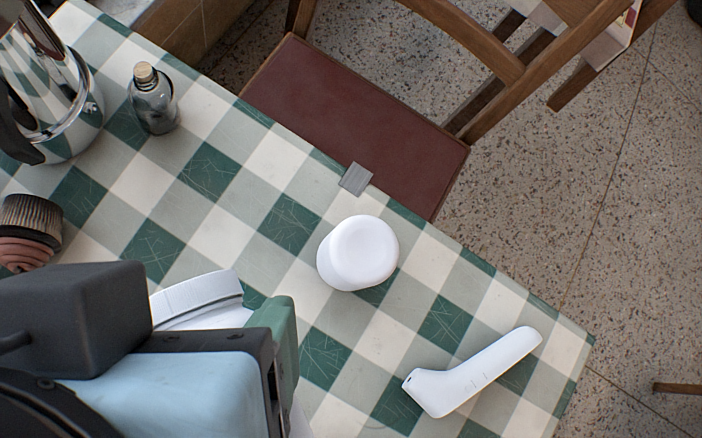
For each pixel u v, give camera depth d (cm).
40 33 28.0
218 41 127.7
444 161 82.9
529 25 153.2
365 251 36.4
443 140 83.7
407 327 45.2
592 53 65.4
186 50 112.9
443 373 42.4
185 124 44.7
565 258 137.0
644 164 152.4
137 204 42.2
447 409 40.5
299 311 43.4
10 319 9.0
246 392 9.4
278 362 13.6
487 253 131.6
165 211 42.6
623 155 150.7
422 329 45.5
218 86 46.3
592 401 129.6
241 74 127.1
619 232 143.7
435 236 47.7
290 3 103.2
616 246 142.3
